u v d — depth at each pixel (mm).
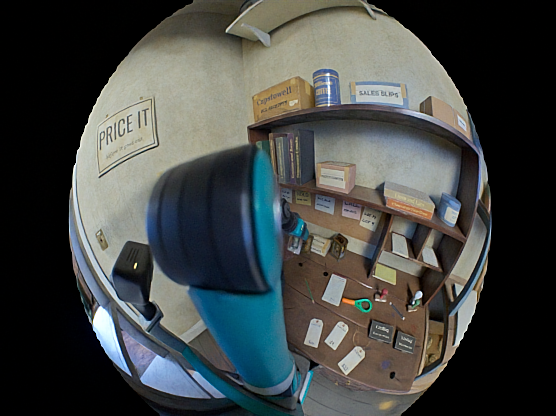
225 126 784
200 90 543
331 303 498
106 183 248
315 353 335
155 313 171
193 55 369
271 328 88
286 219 377
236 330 70
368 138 460
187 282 62
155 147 467
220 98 672
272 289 85
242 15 201
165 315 643
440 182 268
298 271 683
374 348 282
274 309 89
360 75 333
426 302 291
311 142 608
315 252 784
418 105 219
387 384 135
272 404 159
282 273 556
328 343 356
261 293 81
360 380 202
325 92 375
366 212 594
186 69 397
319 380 579
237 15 308
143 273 131
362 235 653
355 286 543
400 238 468
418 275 449
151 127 396
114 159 259
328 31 261
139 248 161
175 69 342
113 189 300
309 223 912
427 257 329
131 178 391
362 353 285
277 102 501
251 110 837
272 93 492
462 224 151
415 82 167
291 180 657
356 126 473
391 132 373
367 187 552
